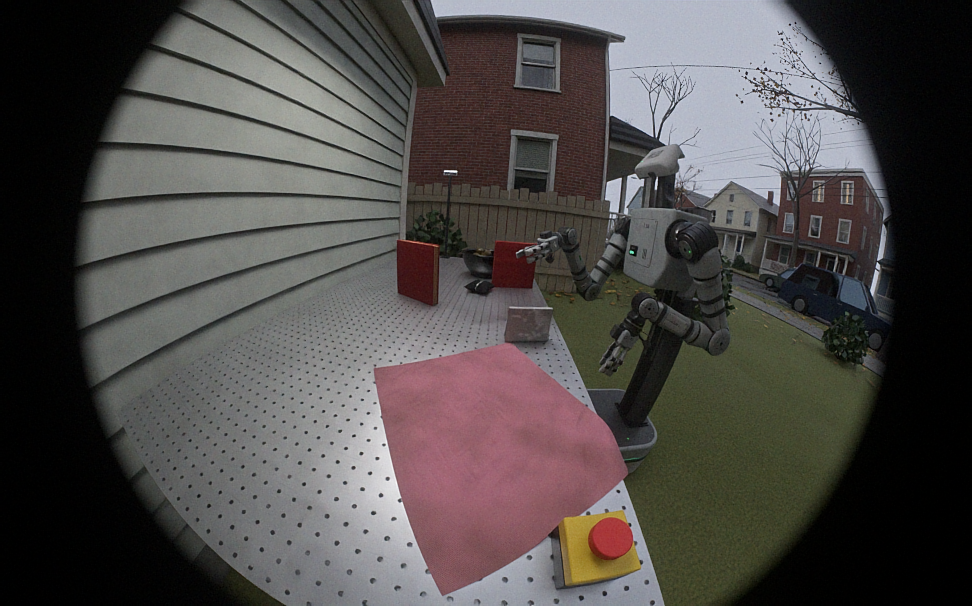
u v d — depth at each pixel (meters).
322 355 0.440
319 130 0.756
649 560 0.107
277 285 0.689
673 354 0.755
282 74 0.469
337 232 1.046
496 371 0.471
